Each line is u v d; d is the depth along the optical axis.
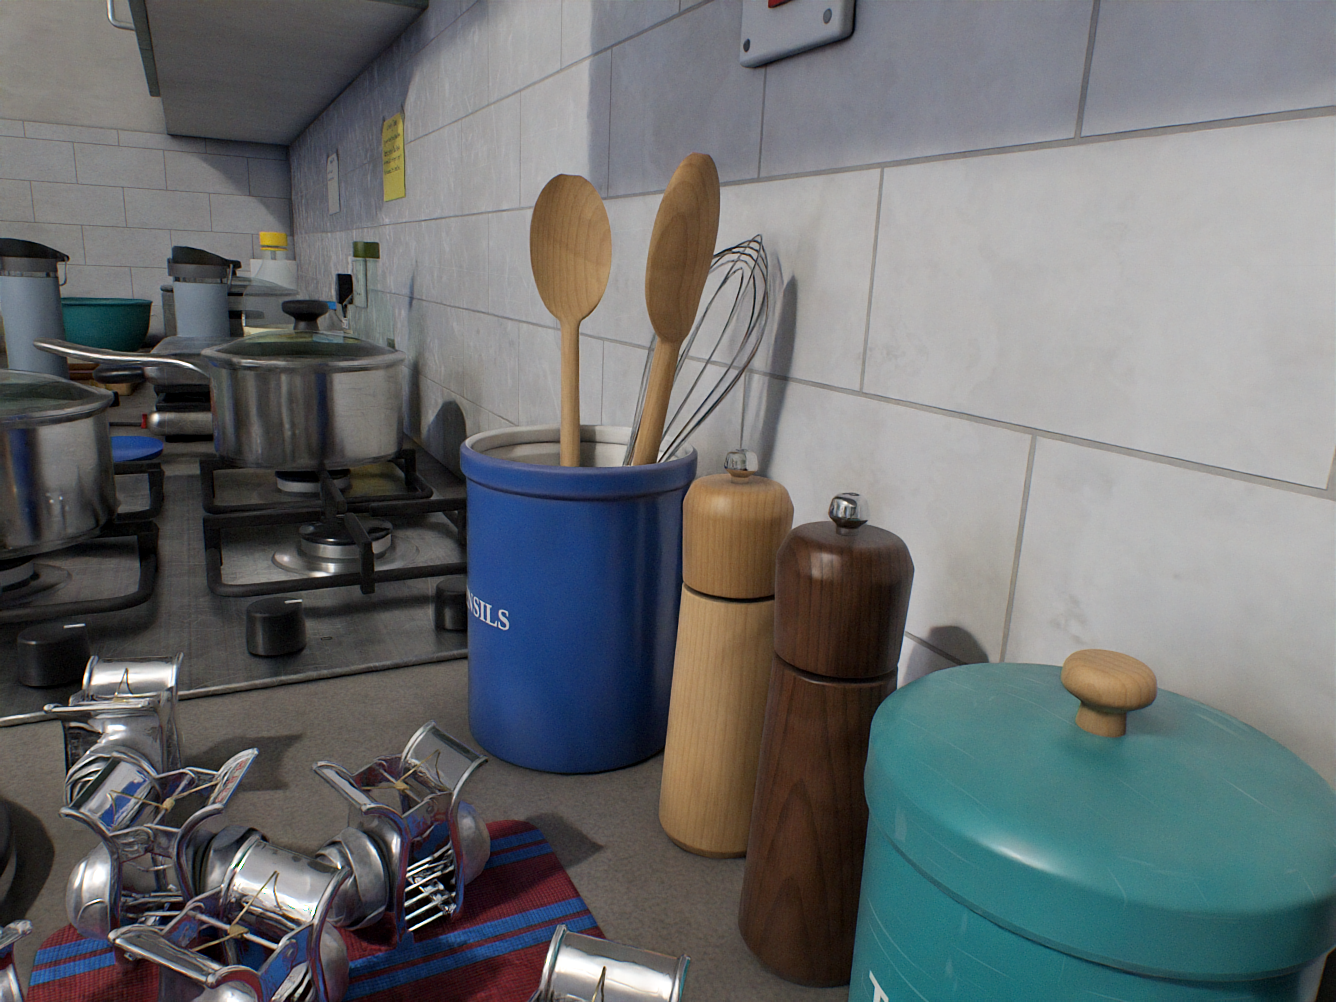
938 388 0.376
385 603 0.672
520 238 0.832
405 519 0.891
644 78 0.592
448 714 0.525
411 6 1.072
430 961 0.337
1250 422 0.266
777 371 0.480
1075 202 0.313
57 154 2.285
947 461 0.375
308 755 0.475
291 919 0.279
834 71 0.421
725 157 0.511
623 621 0.453
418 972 0.332
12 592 0.651
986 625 0.362
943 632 0.384
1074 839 0.188
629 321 0.638
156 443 1.120
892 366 0.400
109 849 0.313
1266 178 0.257
